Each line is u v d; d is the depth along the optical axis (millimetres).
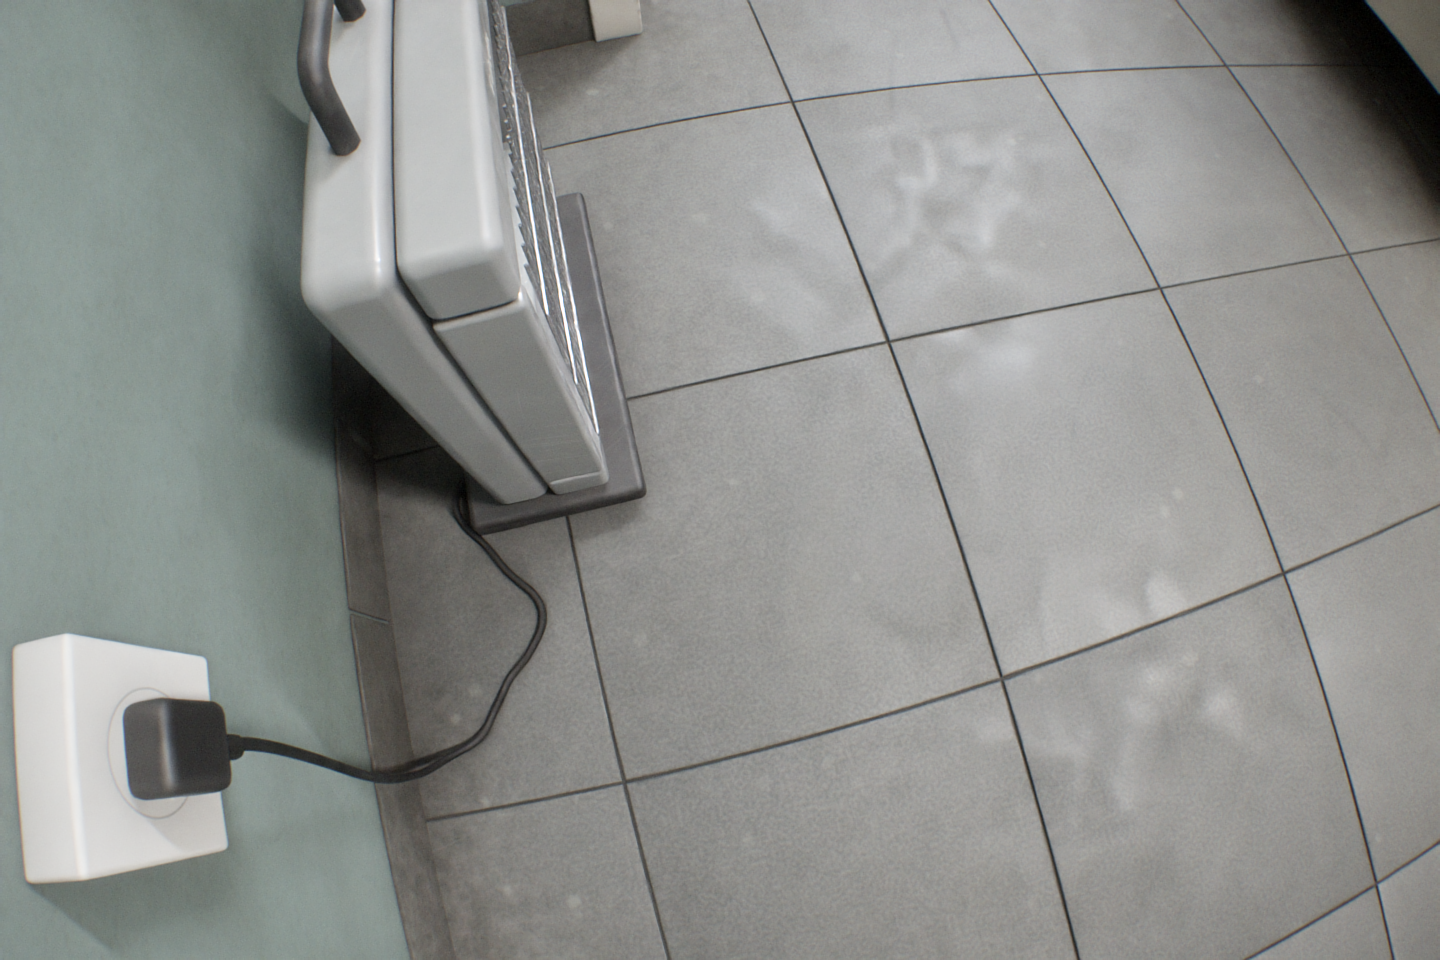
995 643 559
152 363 320
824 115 730
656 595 570
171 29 361
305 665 413
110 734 208
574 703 542
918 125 728
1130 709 540
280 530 424
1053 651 556
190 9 384
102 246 289
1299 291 674
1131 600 569
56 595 228
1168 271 676
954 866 503
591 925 488
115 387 288
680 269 665
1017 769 527
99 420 273
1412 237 709
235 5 449
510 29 722
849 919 491
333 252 274
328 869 365
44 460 235
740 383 628
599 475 541
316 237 277
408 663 549
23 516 219
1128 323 654
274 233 487
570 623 562
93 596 249
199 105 392
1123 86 762
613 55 760
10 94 227
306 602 435
